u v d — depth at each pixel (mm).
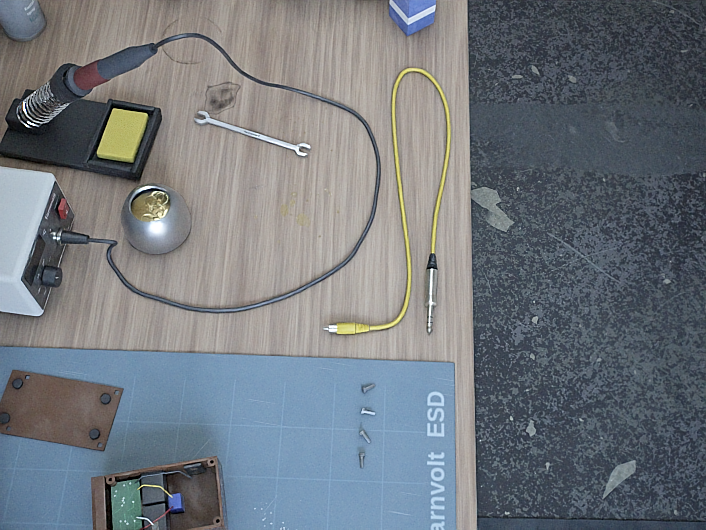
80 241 970
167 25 1149
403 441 908
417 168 1055
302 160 1060
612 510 1774
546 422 1852
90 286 987
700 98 2213
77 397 927
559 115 2190
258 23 1151
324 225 1021
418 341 959
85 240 970
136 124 1054
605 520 1761
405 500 882
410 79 1112
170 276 993
